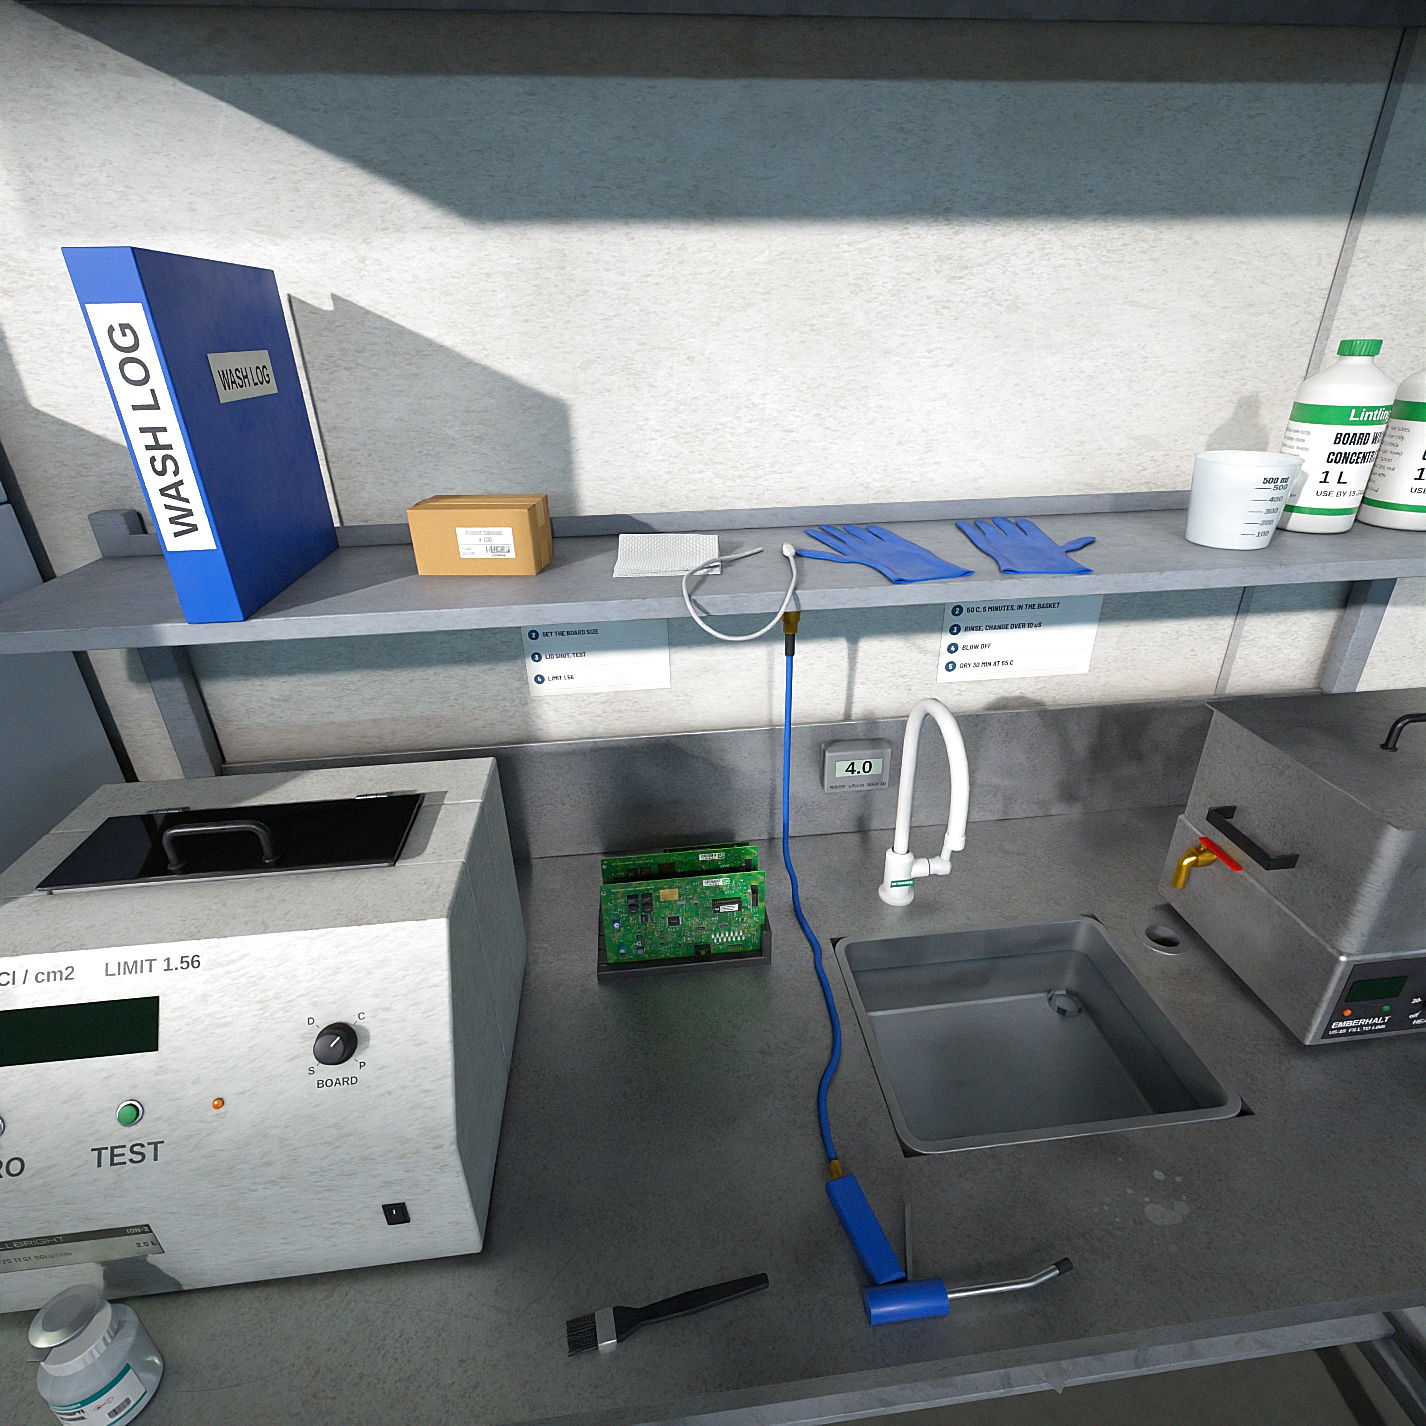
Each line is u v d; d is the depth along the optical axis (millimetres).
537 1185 750
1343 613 1211
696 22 810
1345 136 924
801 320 944
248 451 743
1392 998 838
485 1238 707
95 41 765
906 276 936
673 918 969
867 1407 1157
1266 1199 726
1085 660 1194
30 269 838
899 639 1145
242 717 1084
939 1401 1164
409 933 643
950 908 1093
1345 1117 798
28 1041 608
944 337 971
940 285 945
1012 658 1179
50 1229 612
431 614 737
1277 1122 794
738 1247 696
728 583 793
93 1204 606
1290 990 874
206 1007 623
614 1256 691
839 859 1197
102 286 593
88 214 823
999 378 1000
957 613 1136
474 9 780
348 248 861
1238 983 960
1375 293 1006
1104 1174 749
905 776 1026
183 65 780
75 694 988
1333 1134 782
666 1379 610
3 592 887
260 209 837
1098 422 1038
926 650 1157
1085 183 914
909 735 998
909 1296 636
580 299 908
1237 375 1032
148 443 643
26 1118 602
